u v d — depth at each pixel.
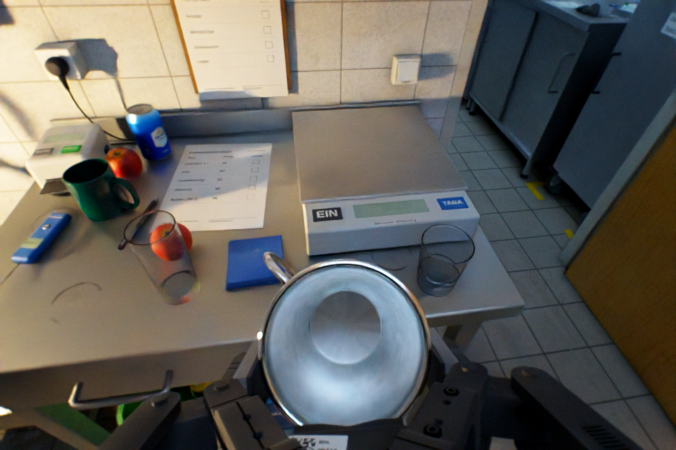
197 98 0.879
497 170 2.342
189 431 0.114
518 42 2.164
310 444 0.093
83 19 0.733
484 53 2.541
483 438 0.117
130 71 0.814
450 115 1.020
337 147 0.768
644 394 1.341
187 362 0.589
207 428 0.116
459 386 0.113
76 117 0.867
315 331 0.217
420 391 0.139
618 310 1.447
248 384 0.130
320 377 0.189
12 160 0.918
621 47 1.570
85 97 0.838
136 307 0.563
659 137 1.263
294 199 0.755
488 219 2.006
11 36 0.734
